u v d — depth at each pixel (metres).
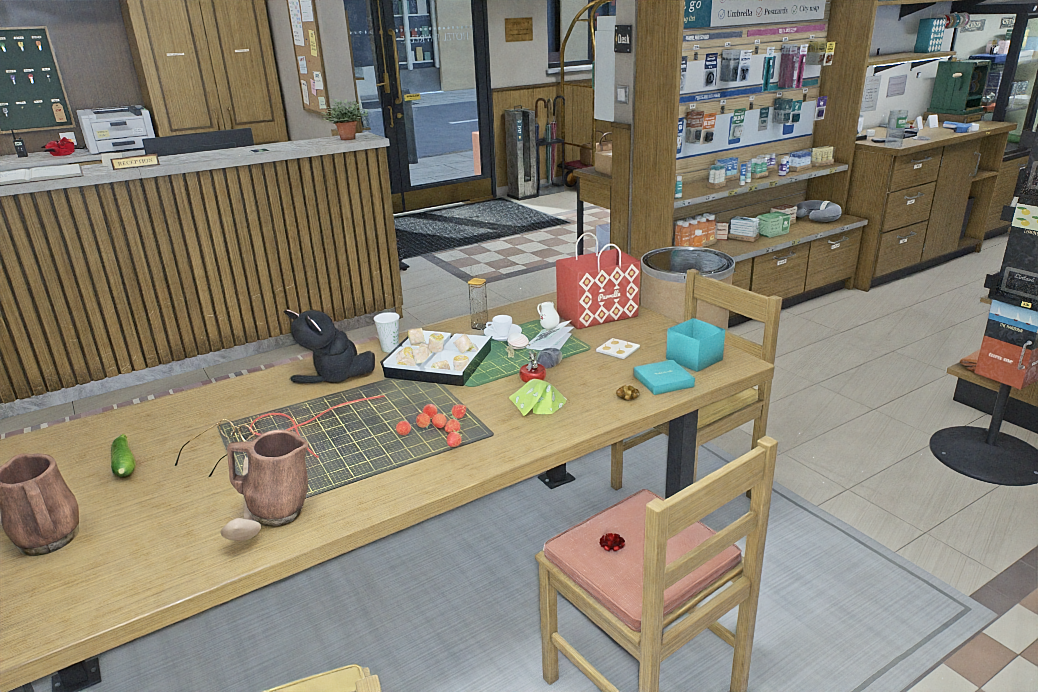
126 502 1.671
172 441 1.902
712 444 3.170
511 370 2.197
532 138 7.047
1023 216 2.624
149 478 1.754
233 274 3.899
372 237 4.244
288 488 1.529
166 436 1.925
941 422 3.282
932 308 4.444
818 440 3.180
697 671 2.111
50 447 1.897
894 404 3.437
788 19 4.230
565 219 6.522
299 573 2.529
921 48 4.769
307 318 2.007
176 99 5.160
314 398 2.085
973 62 4.850
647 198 3.971
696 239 3.899
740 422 2.591
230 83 5.309
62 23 5.027
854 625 2.247
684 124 4.078
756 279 4.193
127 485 1.731
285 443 1.587
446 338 2.312
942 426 3.252
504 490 2.919
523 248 5.796
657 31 3.606
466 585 2.450
